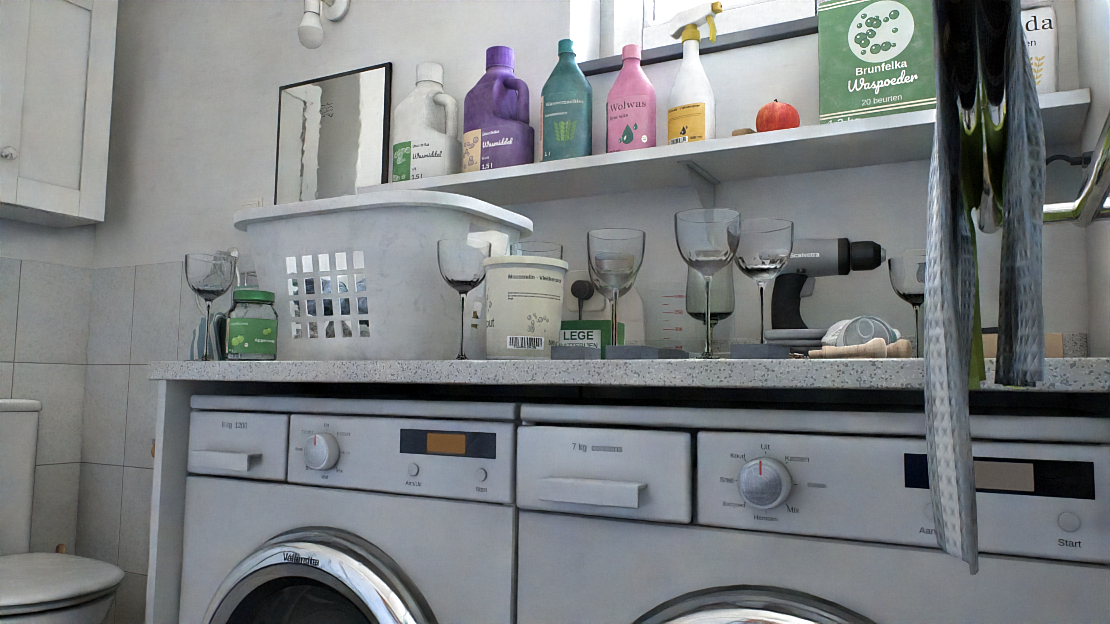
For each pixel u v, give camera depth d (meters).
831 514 0.791
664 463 0.864
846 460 0.789
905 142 1.246
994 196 0.525
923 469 0.756
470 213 1.196
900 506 0.763
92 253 2.395
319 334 1.239
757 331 1.447
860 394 1.356
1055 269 1.239
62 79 2.139
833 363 0.766
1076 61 1.249
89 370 2.359
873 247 1.235
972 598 0.732
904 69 1.230
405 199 1.130
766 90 1.476
